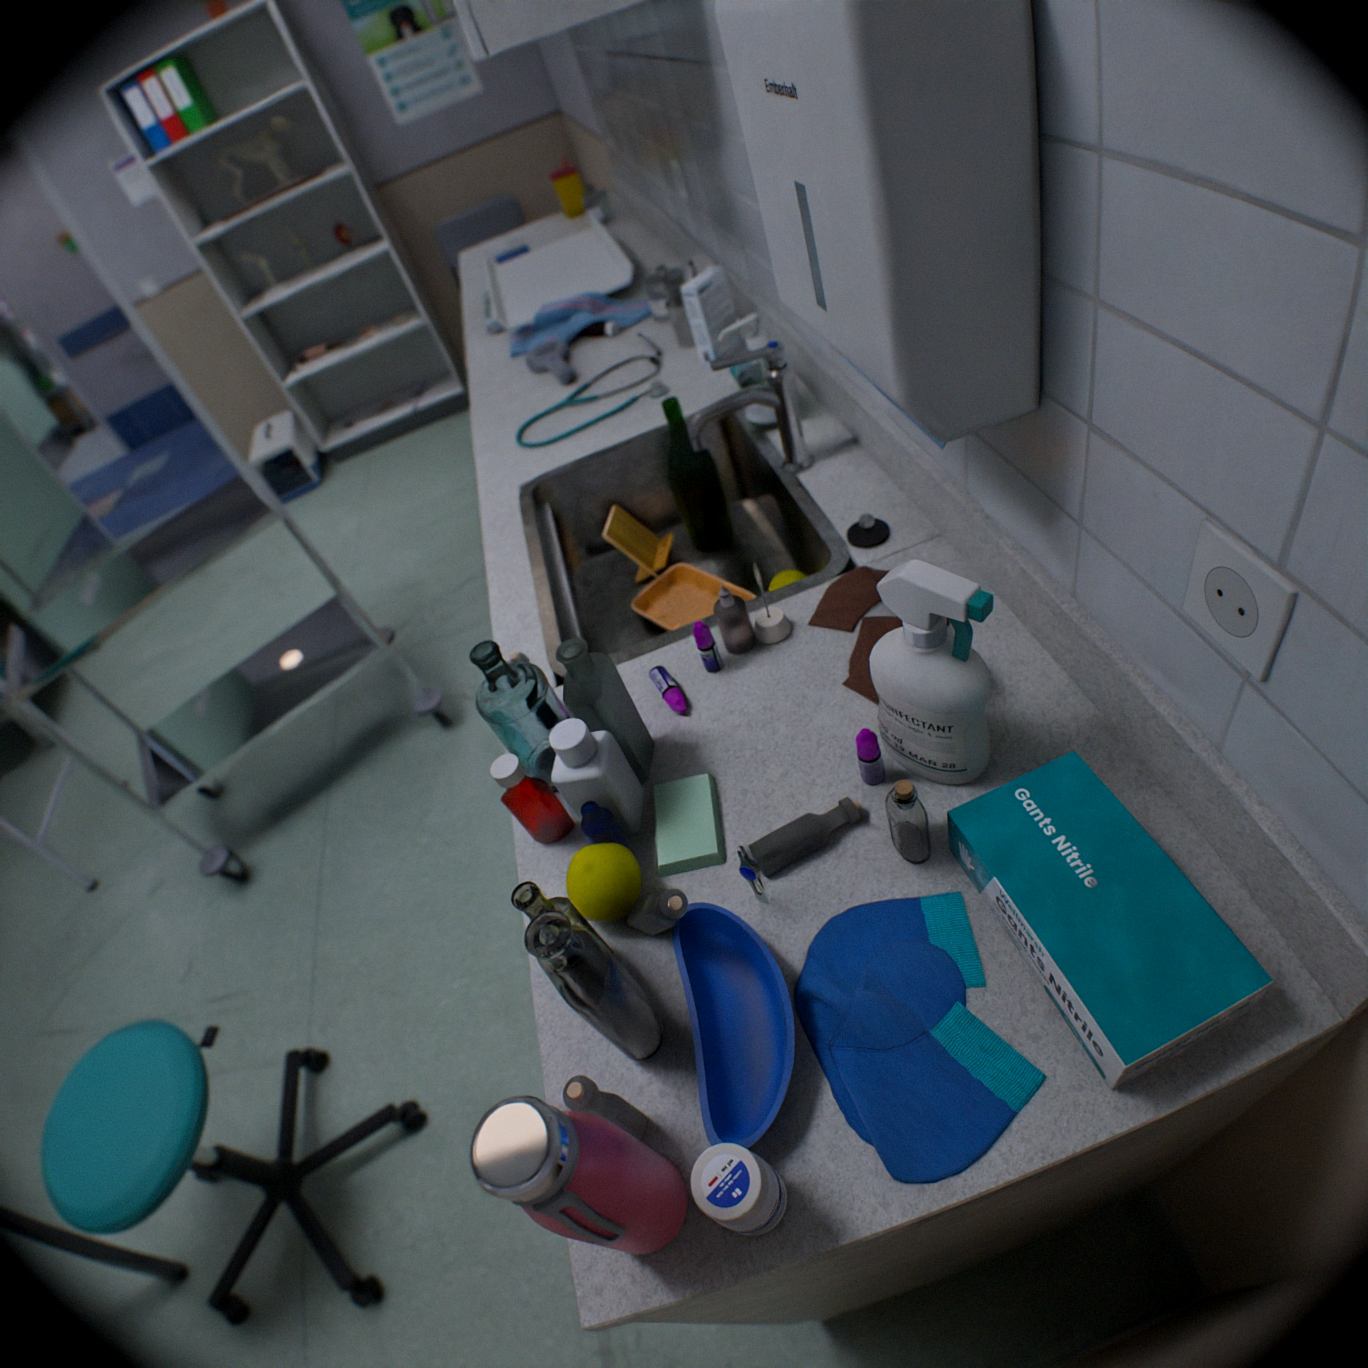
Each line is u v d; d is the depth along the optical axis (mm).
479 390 1647
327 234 3429
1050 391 609
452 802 2102
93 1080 1144
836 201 539
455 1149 1471
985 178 485
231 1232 1450
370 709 2473
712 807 744
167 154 2786
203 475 4456
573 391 1505
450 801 2106
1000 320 560
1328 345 340
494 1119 396
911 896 645
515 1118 394
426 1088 1574
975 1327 1066
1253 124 320
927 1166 507
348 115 3137
